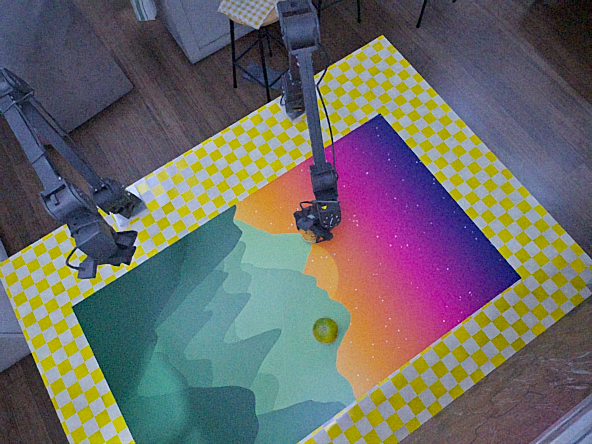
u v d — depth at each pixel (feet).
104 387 3.951
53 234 4.467
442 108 4.716
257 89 7.673
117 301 4.199
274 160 4.615
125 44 8.150
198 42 7.570
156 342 4.053
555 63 7.535
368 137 4.641
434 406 3.761
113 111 7.676
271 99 7.590
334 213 3.527
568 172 6.866
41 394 6.177
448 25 7.914
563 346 3.302
